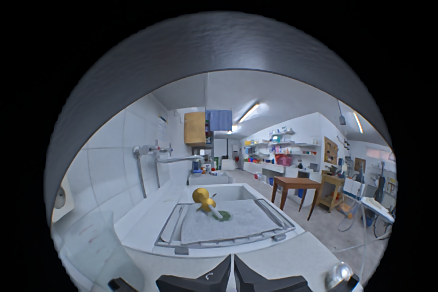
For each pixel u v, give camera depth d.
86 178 0.086
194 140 1.134
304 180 1.369
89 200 0.093
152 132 0.405
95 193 0.116
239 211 0.361
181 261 0.171
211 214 0.345
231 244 0.218
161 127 0.496
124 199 0.238
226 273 0.062
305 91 0.789
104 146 0.135
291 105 1.469
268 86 1.053
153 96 0.310
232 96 1.596
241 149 7.603
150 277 0.111
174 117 0.699
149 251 0.178
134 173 0.300
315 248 0.153
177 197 0.521
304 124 1.820
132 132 0.252
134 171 0.300
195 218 0.321
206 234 0.249
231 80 1.045
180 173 1.006
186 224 0.285
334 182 1.328
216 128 1.287
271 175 3.546
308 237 0.199
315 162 1.772
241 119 2.970
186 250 0.191
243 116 2.707
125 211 0.235
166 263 0.157
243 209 0.375
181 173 1.046
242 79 0.992
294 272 0.117
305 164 2.135
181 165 1.048
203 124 1.085
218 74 0.892
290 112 1.828
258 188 3.414
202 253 0.199
